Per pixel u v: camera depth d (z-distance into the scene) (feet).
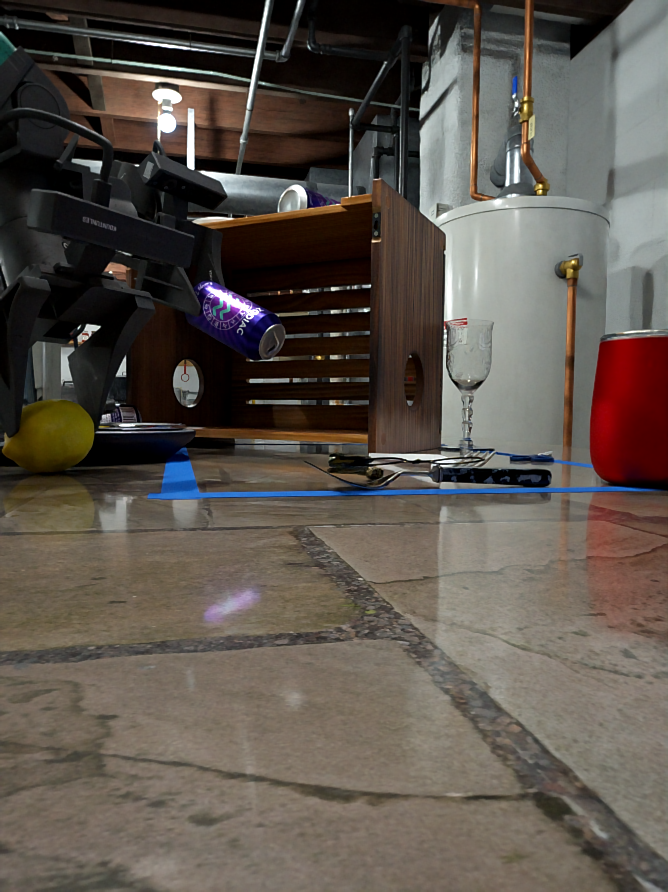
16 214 1.682
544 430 5.732
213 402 3.715
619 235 7.148
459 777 0.314
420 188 9.104
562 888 0.241
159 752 0.332
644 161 6.757
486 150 7.925
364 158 10.516
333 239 3.113
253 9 7.837
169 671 0.436
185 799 0.293
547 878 0.246
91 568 0.713
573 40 8.729
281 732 0.355
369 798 0.296
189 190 2.621
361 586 0.656
